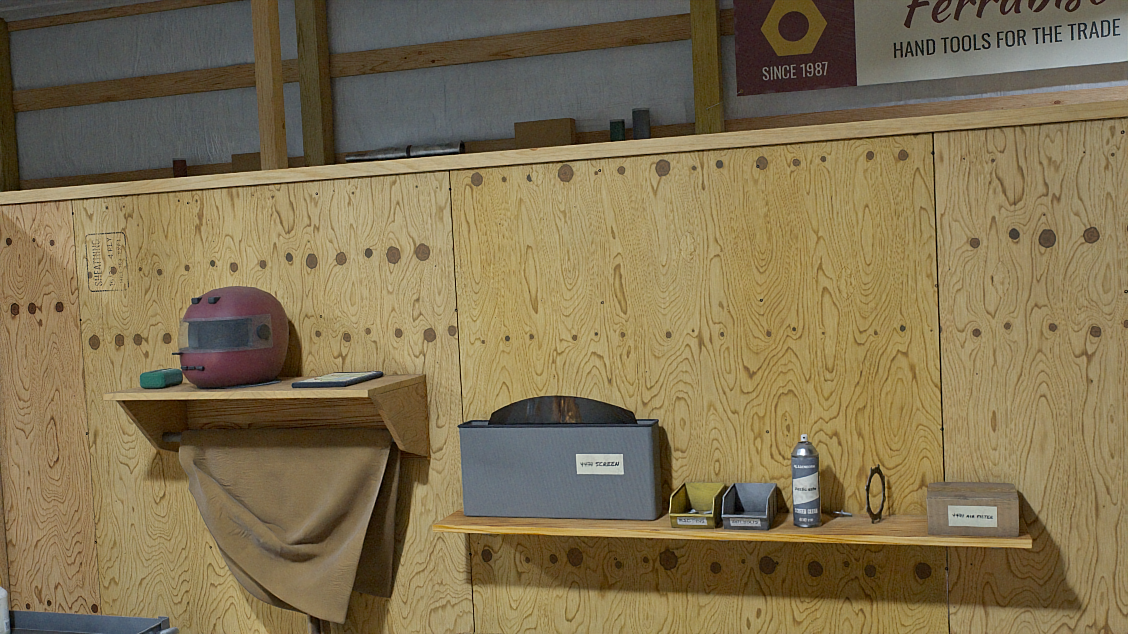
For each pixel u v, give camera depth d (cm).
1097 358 251.3
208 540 324.5
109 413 332.0
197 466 307.2
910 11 573.0
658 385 281.7
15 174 763.2
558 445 278.0
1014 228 254.7
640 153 278.2
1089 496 253.6
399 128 681.6
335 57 689.5
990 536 242.5
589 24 644.2
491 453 283.4
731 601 279.6
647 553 285.4
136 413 300.7
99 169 750.6
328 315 308.3
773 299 271.9
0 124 752.0
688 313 278.3
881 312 264.5
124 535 333.2
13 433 343.1
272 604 302.2
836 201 266.0
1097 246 249.8
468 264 295.0
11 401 342.5
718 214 274.6
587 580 290.6
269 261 312.7
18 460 343.1
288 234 310.4
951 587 263.7
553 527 270.6
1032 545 257.8
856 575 270.1
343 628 313.0
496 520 281.0
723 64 620.2
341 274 306.3
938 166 258.7
